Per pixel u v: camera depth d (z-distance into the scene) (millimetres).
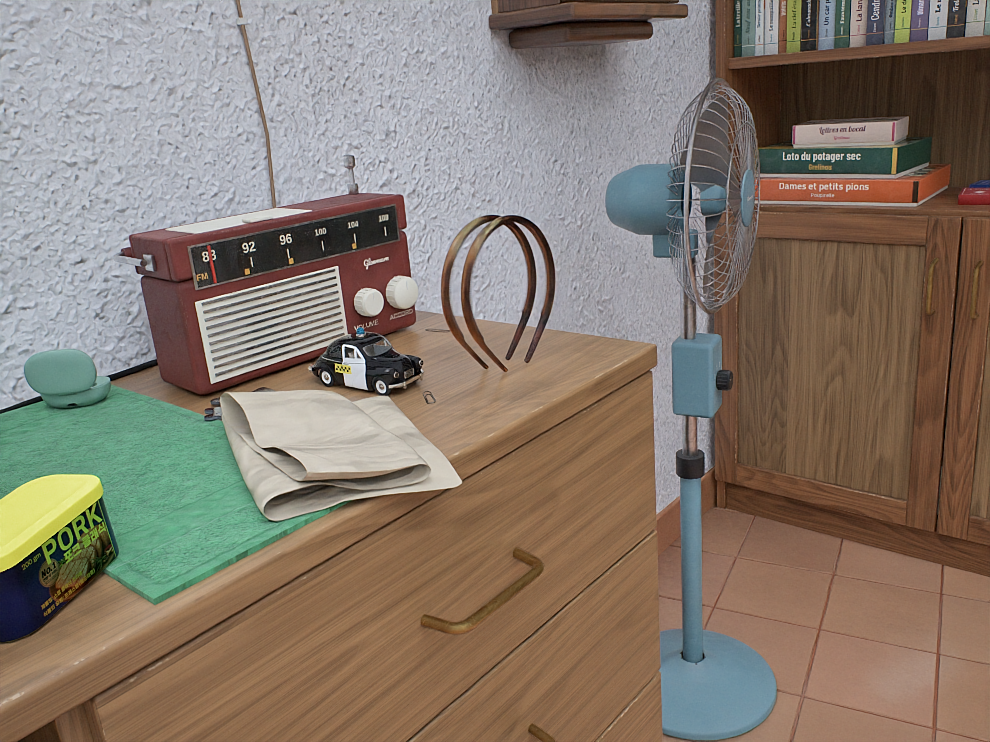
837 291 1743
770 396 1907
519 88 1341
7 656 437
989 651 1526
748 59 1747
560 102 1427
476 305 1334
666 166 1230
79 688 429
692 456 1361
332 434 640
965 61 1745
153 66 888
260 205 1010
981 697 1421
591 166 1522
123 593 485
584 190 1516
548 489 734
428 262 1239
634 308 1705
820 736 1370
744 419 1966
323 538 540
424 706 646
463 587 662
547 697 780
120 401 796
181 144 924
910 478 1752
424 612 631
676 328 1853
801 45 1697
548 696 781
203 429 709
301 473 563
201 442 682
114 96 862
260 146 999
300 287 841
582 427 762
